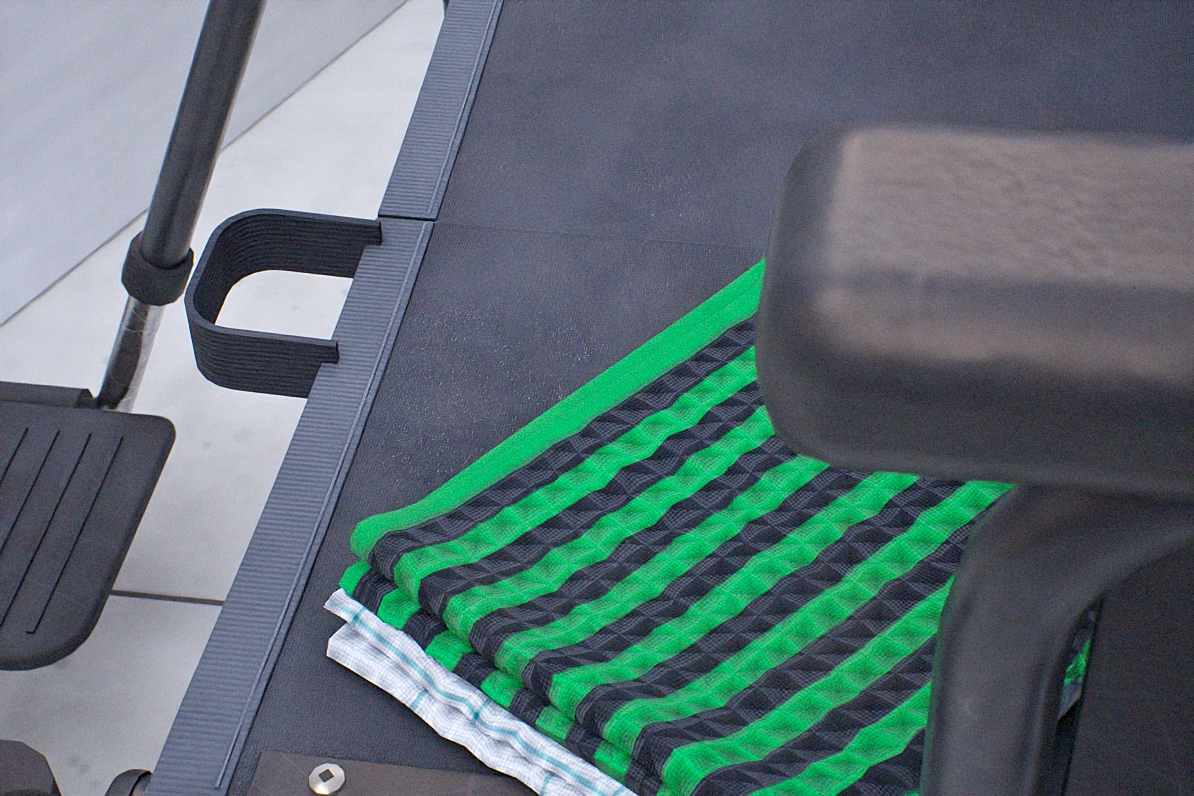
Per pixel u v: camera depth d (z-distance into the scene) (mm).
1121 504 265
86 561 950
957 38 658
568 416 517
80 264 1330
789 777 423
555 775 449
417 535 483
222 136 894
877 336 225
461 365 564
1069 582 274
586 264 592
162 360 1265
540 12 675
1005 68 647
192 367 1260
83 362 1267
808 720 440
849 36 661
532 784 449
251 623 494
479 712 461
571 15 674
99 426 1011
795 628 463
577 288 585
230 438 1217
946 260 228
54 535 962
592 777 441
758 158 623
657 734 427
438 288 587
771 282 235
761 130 632
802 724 439
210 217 1359
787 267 233
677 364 531
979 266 227
